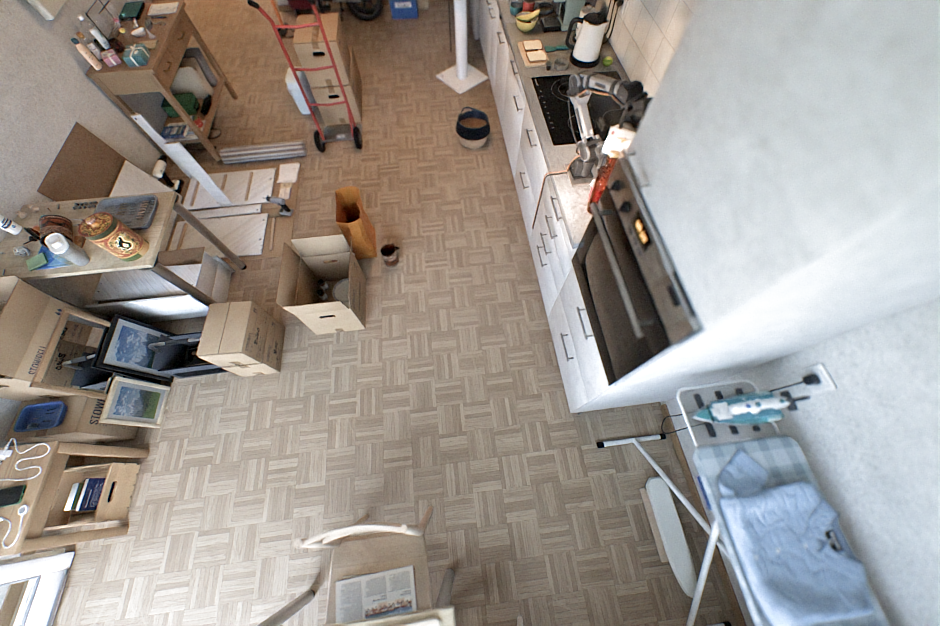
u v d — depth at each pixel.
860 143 0.488
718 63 0.710
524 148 2.329
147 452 1.974
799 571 0.998
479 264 2.534
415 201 2.800
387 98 3.377
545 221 2.037
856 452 1.064
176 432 2.029
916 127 0.430
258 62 3.645
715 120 0.734
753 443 1.170
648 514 1.831
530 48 2.130
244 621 1.653
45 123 2.052
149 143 2.784
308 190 2.855
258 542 1.791
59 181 2.080
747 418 1.160
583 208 1.604
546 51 2.149
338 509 1.855
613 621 1.649
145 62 2.333
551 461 1.955
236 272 2.509
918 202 0.451
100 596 1.696
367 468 1.942
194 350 2.241
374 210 2.760
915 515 0.939
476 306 2.384
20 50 1.967
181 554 1.769
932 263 0.643
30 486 1.463
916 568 0.949
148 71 2.332
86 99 2.313
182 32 2.693
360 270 2.357
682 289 0.895
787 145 0.590
